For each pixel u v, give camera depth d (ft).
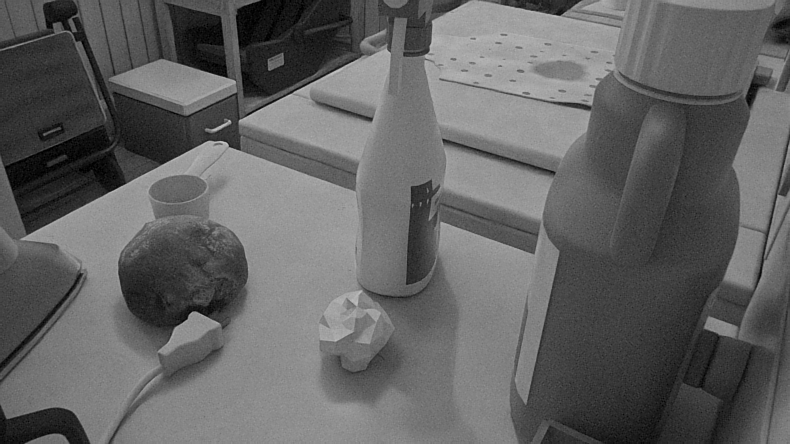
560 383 1.278
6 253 1.524
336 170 2.534
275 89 9.339
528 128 2.553
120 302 1.755
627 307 1.127
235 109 8.383
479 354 1.644
